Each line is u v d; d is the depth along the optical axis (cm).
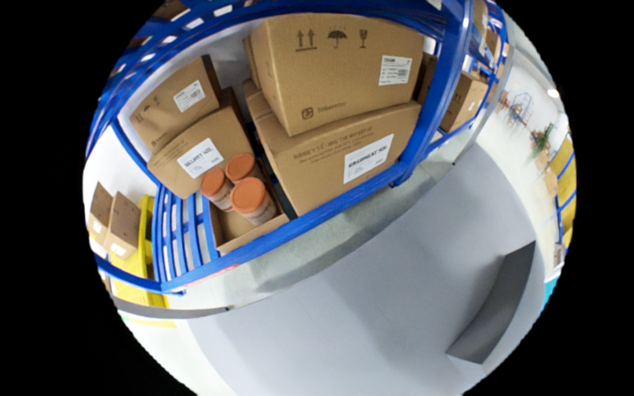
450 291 23.9
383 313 23.8
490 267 24.1
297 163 27.9
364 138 32.4
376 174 52.3
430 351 15.0
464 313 18.9
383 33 15.9
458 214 35.4
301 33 12.5
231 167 40.2
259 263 49.9
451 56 19.8
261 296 42.8
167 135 29.0
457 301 21.7
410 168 59.8
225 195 40.0
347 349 19.2
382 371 14.1
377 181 51.7
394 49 19.3
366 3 25.0
